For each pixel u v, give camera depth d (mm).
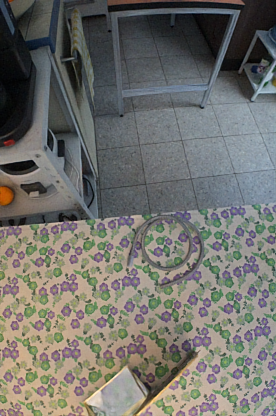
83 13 1923
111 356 481
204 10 925
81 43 739
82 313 513
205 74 1721
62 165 817
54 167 528
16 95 465
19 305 520
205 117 1571
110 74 1736
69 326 504
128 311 513
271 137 1508
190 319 504
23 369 471
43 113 493
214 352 477
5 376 464
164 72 1732
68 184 646
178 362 473
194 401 443
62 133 937
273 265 538
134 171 1437
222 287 526
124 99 1641
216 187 1387
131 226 581
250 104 1611
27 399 447
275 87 1540
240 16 1284
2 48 398
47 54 561
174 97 1639
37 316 512
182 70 1738
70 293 529
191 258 551
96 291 530
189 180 1407
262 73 1502
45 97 517
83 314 513
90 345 489
